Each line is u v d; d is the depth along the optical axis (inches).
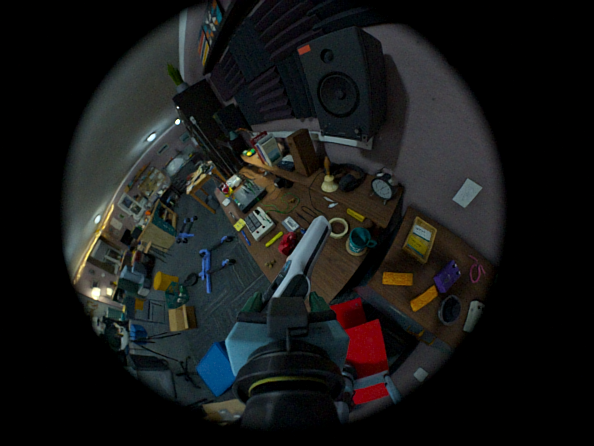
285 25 6.14
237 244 67.00
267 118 27.61
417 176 12.60
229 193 39.47
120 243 112.91
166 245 93.02
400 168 14.47
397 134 11.43
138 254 83.28
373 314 27.64
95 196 36.87
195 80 34.42
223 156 49.81
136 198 122.15
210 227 86.51
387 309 15.13
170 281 59.32
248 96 25.43
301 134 19.84
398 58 3.97
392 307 11.99
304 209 28.00
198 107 32.65
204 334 39.17
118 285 46.43
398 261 13.09
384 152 15.11
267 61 13.30
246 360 2.01
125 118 25.73
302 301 3.66
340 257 19.21
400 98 7.63
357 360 9.92
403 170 14.21
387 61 5.12
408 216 15.67
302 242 8.92
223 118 31.83
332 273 18.20
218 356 23.32
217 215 91.97
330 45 4.06
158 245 86.73
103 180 40.80
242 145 52.77
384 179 13.23
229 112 31.86
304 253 8.10
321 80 7.25
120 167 62.85
